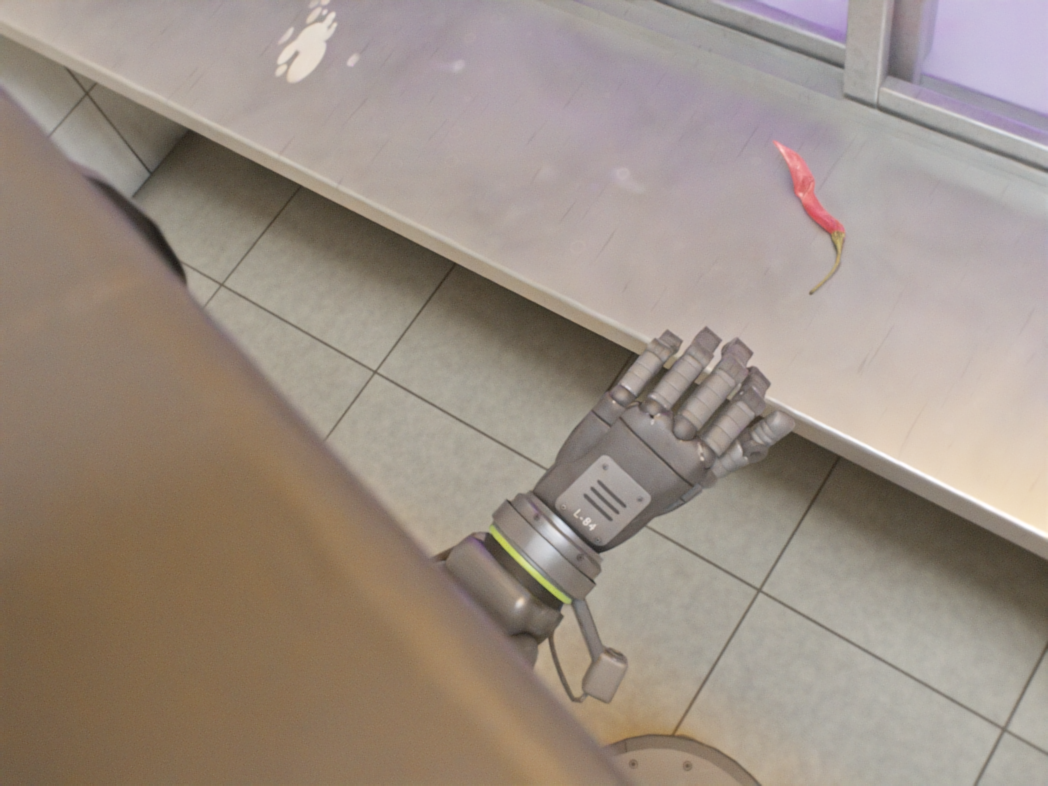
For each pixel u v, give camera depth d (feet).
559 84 2.895
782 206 2.622
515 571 2.015
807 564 4.705
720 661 4.612
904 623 4.534
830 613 4.606
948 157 2.591
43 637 0.359
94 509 0.375
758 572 4.730
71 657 0.355
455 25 3.046
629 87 2.848
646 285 2.606
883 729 4.388
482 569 2.010
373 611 0.342
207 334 0.399
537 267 2.683
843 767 4.360
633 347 2.619
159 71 3.189
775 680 4.540
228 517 0.364
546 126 2.848
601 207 2.717
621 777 0.318
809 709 4.470
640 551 4.865
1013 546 4.575
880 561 4.652
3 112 0.464
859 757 4.363
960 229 2.511
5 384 0.403
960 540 4.625
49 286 0.418
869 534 4.706
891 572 4.626
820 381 2.428
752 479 4.900
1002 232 2.489
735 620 4.668
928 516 4.690
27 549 0.374
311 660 0.339
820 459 4.878
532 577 2.013
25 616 0.364
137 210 0.748
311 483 0.366
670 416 1.987
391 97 2.986
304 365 5.580
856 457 2.401
